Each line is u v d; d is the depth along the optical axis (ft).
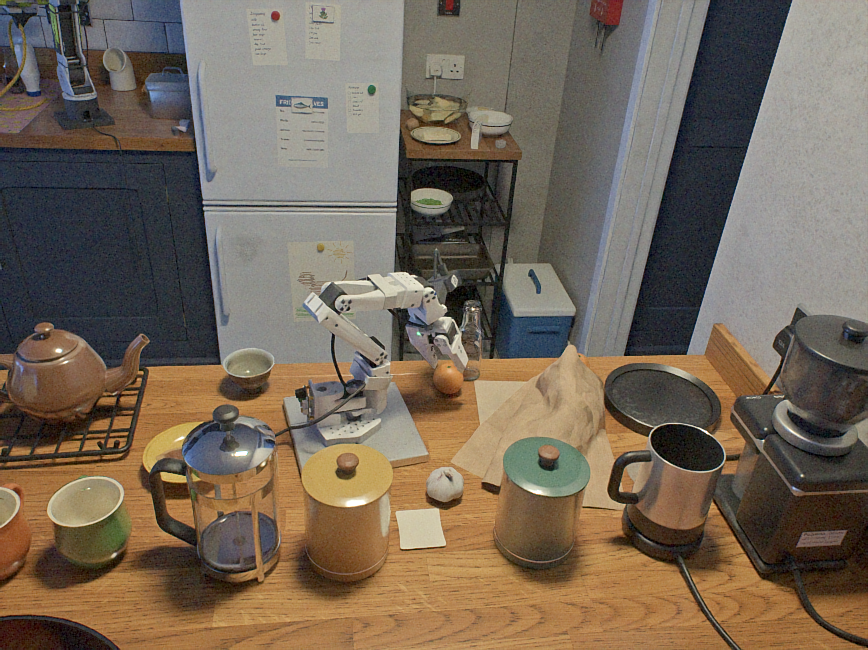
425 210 8.349
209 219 7.502
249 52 6.708
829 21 3.442
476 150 8.001
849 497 2.860
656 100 7.197
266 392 3.918
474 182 9.381
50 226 7.651
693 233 8.732
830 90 3.439
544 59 9.282
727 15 7.434
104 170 7.385
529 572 3.020
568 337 9.453
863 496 2.867
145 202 7.611
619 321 8.505
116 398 3.800
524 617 2.838
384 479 2.815
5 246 7.674
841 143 3.370
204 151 7.131
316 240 7.775
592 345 8.689
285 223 7.629
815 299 3.561
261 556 2.835
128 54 8.653
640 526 3.113
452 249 9.393
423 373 4.156
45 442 3.494
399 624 2.778
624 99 7.581
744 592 3.006
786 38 3.758
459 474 3.309
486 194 9.237
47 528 3.063
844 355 2.677
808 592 3.028
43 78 8.677
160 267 8.015
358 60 6.864
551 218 10.088
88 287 8.065
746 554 3.177
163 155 7.379
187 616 2.753
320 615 2.790
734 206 4.248
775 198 3.863
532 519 2.888
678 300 9.222
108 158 7.328
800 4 3.648
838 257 3.398
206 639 2.678
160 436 3.442
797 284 3.694
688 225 8.666
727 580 3.052
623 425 3.870
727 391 4.189
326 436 3.496
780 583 3.057
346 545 2.807
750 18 7.480
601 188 8.244
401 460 3.476
